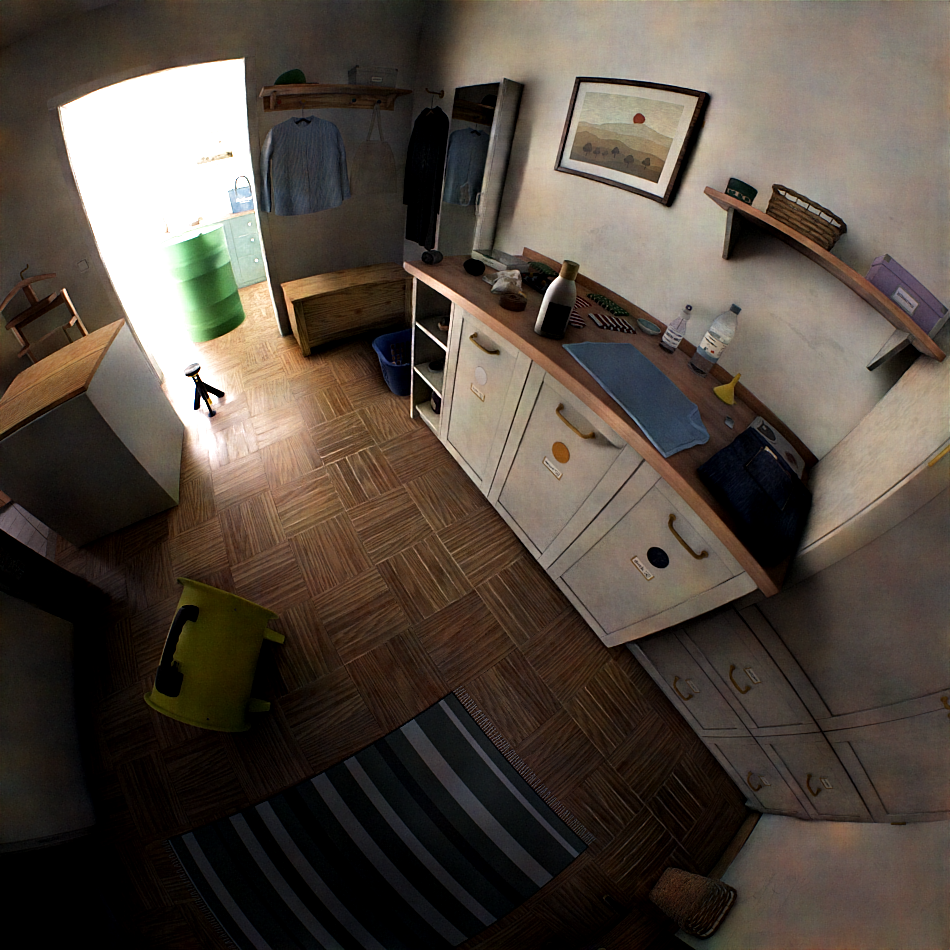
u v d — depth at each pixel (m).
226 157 1.787
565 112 0.791
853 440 0.515
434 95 1.162
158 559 1.074
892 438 0.332
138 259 2.637
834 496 0.468
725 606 0.672
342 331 2.086
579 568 1.068
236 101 1.384
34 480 0.631
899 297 0.264
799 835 0.381
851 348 0.492
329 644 1.052
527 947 0.397
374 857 0.603
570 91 0.711
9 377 0.682
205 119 1.351
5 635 0.365
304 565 1.218
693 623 0.785
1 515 0.837
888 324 0.367
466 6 0.616
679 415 0.701
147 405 1.117
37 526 0.923
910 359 0.341
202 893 0.331
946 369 0.195
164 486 1.151
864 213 0.287
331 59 0.845
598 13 0.391
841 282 0.441
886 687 0.270
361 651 1.059
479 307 0.883
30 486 0.626
